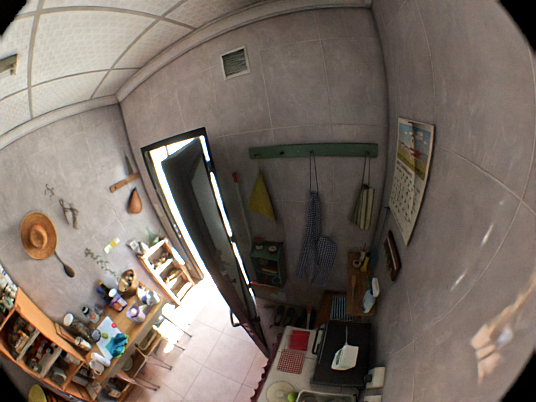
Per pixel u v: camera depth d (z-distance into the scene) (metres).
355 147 0.795
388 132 0.694
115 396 0.532
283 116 0.867
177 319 1.717
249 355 1.305
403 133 0.500
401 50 0.329
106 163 1.215
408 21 0.200
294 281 1.535
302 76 0.721
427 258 0.335
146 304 1.126
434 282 0.272
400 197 0.572
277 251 1.305
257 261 1.438
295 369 0.622
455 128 0.204
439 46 0.146
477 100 0.109
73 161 0.882
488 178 0.124
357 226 1.029
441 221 0.289
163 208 1.733
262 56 0.721
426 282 0.311
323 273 1.214
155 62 0.846
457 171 0.221
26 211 0.462
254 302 1.898
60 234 0.776
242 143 1.033
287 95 0.800
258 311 1.779
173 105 1.050
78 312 0.778
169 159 0.382
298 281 1.515
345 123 0.769
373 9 0.360
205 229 0.549
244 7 0.520
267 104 0.860
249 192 1.200
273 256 1.265
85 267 0.976
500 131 0.075
